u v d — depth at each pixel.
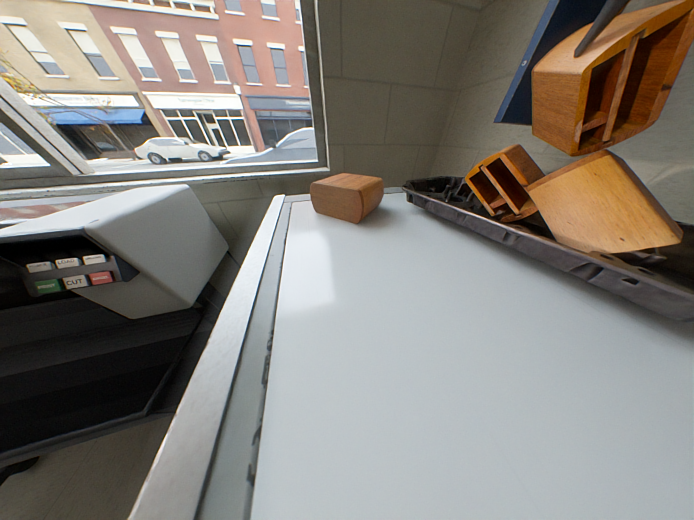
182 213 0.405
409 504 0.056
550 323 0.114
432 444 0.068
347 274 0.158
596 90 0.148
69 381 0.499
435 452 0.066
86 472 0.519
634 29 0.108
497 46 0.449
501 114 0.338
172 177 0.566
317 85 0.536
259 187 0.639
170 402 0.479
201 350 0.593
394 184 0.804
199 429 0.068
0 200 0.446
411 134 0.667
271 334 0.108
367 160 0.690
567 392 0.082
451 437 0.070
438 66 0.539
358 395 0.083
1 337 0.291
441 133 0.698
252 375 0.088
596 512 0.054
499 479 0.060
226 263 0.828
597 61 0.123
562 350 0.099
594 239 0.135
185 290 0.378
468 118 0.573
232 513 0.054
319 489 0.059
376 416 0.076
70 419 0.450
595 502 0.055
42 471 0.517
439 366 0.093
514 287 0.144
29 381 0.470
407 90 0.562
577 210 0.142
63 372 0.489
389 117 0.604
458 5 0.455
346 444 0.069
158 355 0.556
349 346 0.103
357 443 0.069
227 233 0.725
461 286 0.145
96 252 0.246
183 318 0.519
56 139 0.460
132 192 0.371
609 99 0.140
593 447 0.066
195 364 0.576
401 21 0.448
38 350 0.435
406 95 0.572
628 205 0.119
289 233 0.224
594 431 0.070
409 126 0.645
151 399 0.338
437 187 0.363
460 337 0.107
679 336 0.105
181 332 0.553
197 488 0.056
